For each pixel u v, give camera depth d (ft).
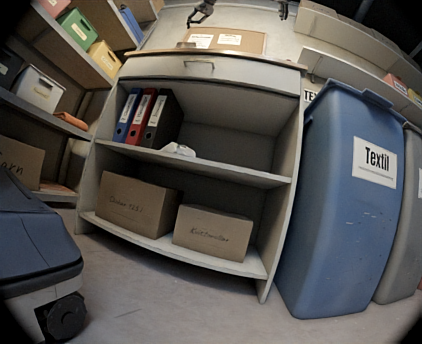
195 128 3.617
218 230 2.148
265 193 3.275
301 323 1.214
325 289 1.307
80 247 1.740
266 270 1.866
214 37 4.071
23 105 1.406
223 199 3.336
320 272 1.344
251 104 2.408
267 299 1.760
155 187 2.232
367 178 1.400
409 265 1.158
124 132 2.384
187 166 2.523
